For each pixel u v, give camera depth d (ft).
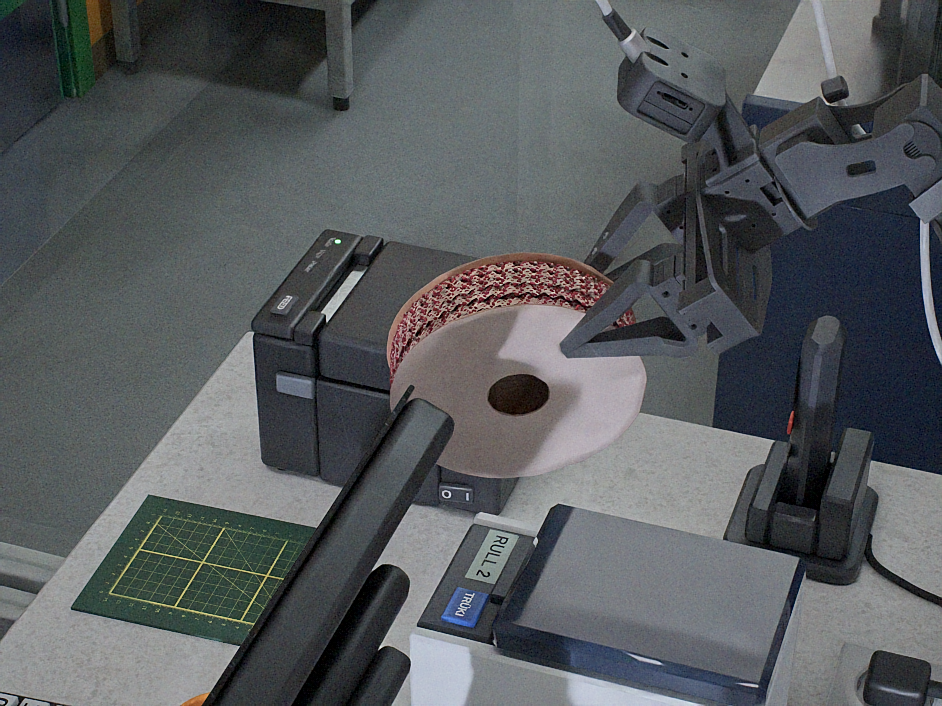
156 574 4.591
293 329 4.651
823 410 4.462
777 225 3.211
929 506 4.824
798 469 4.561
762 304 3.185
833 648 4.406
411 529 4.743
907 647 4.409
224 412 5.134
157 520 4.754
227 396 5.193
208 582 4.568
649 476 4.918
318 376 4.724
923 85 3.109
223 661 4.363
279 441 4.850
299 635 2.725
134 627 4.454
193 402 5.170
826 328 4.420
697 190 3.198
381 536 2.923
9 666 4.348
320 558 2.842
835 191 3.112
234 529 4.727
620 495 4.855
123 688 4.292
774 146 3.145
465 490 4.709
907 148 3.061
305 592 2.783
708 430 5.078
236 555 4.648
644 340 3.278
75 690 4.287
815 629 4.457
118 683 4.305
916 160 3.058
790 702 4.265
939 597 4.517
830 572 4.562
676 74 3.060
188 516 4.767
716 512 4.802
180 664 4.355
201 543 4.684
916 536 4.729
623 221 3.390
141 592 4.538
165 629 4.444
